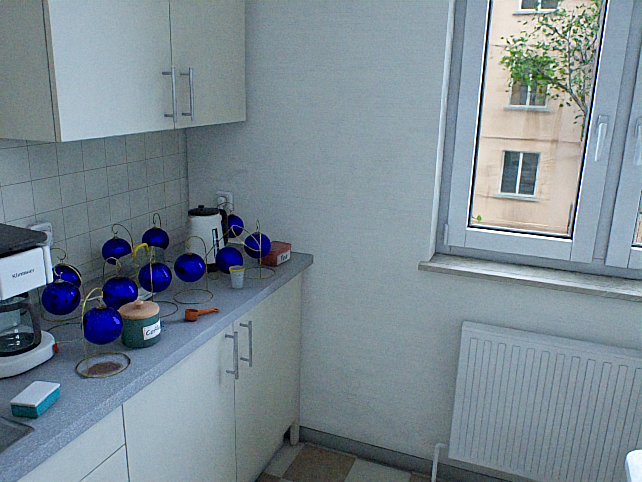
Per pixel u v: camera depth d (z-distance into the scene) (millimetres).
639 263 1962
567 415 1983
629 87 1855
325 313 2371
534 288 2013
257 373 2049
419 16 1930
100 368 1377
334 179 2203
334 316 2358
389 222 2161
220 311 1735
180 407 1598
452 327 2170
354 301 2304
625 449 1934
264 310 2037
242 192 2378
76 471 1236
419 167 2063
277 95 2206
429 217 2096
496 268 2080
